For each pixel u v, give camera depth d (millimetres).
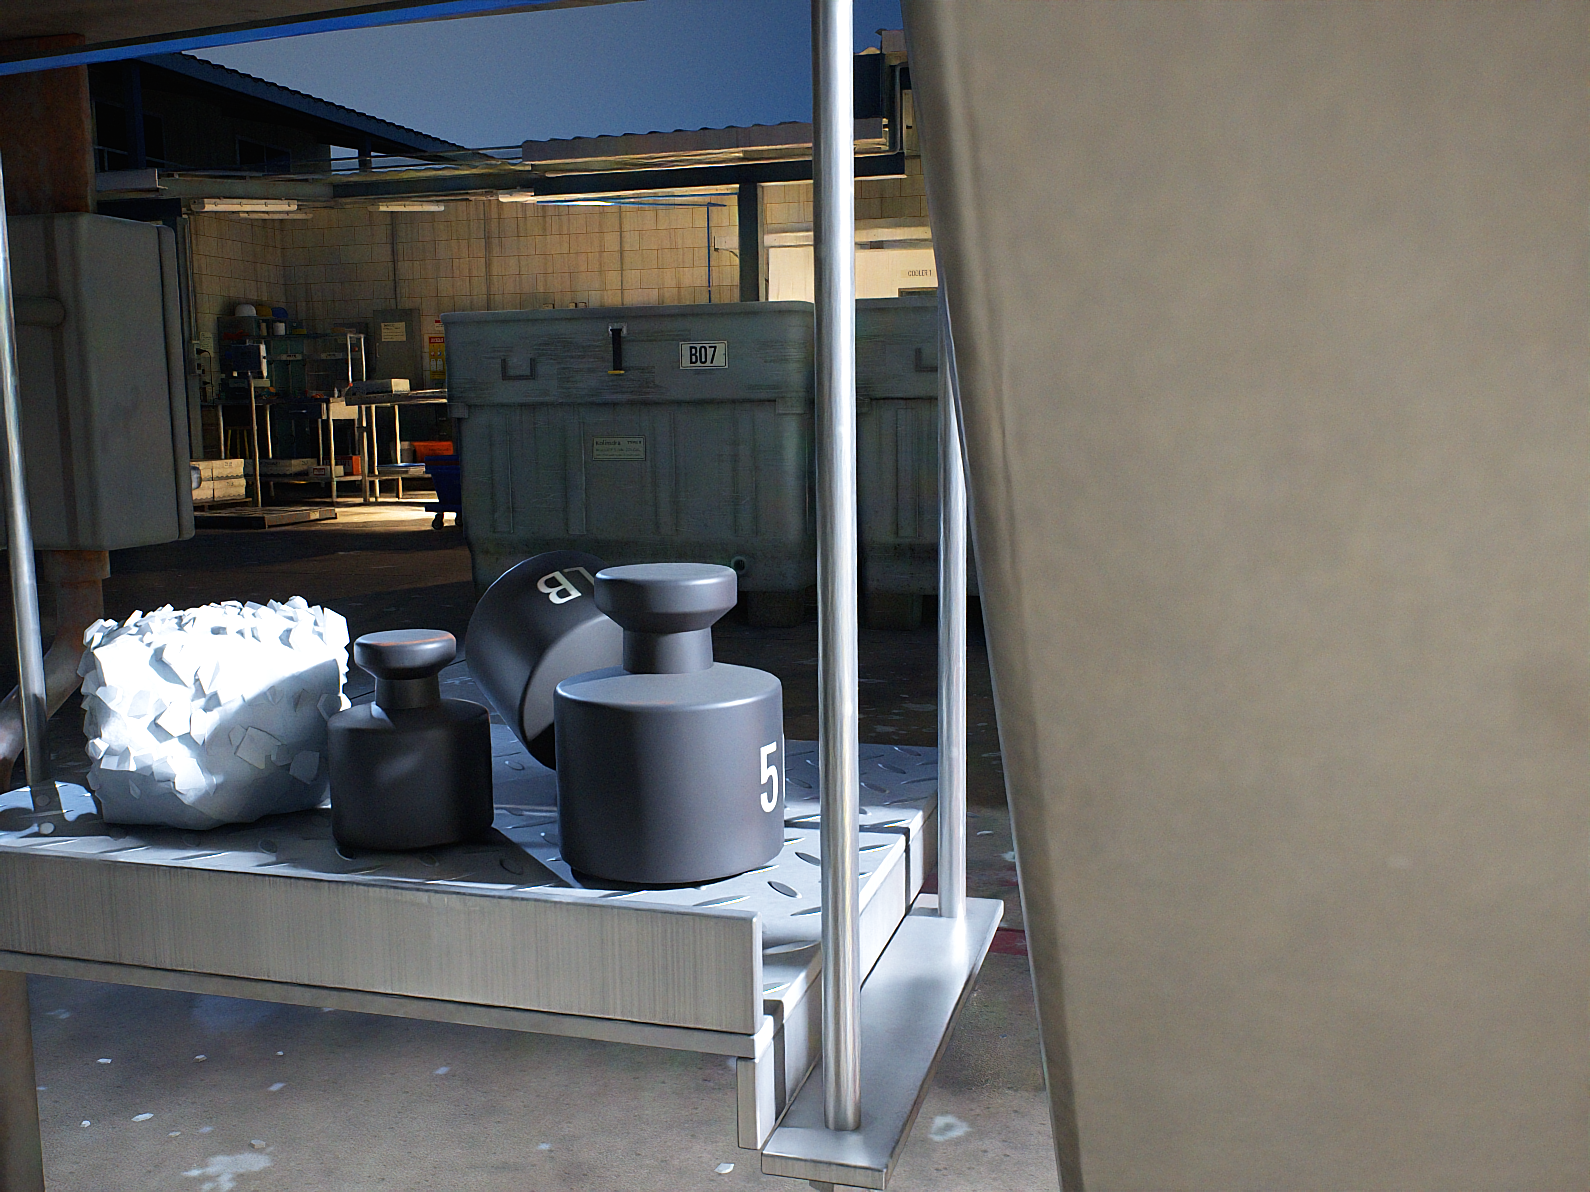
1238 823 85
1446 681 73
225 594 6150
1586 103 51
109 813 535
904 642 4661
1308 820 83
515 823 542
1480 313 58
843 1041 366
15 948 417
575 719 467
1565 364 59
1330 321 60
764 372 4829
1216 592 72
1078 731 82
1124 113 55
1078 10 53
